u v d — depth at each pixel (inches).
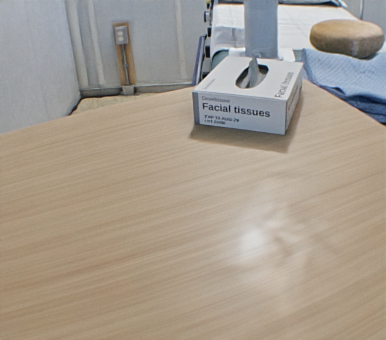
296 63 22.95
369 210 14.43
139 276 12.73
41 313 11.54
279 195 15.67
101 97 114.89
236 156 18.22
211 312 11.36
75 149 19.82
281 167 17.26
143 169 17.88
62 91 103.12
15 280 12.72
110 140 20.30
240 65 23.02
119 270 12.99
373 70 38.32
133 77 112.38
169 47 107.29
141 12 102.20
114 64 110.95
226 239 13.88
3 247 14.12
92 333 10.91
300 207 14.97
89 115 23.00
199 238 14.03
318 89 24.00
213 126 20.73
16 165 19.01
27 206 16.17
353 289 11.47
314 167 17.08
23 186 17.43
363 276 11.84
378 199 14.91
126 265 13.16
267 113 19.24
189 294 11.99
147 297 11.98
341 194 15.39
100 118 22.53
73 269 13.10
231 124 20.33
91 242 14.18
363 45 41.90
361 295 11.23
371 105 30.92
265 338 10.42
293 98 20.81
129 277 12.71
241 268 12.71
